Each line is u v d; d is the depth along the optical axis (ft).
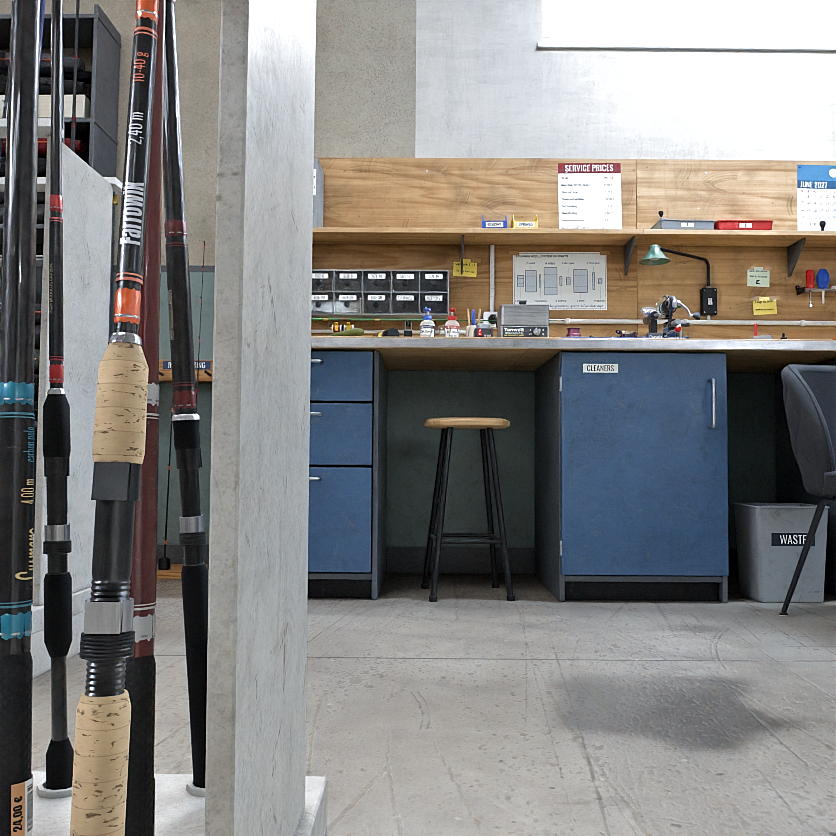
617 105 11.325
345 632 7.292
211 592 1.598
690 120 11.304
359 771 4.076
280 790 2.096
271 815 1.972
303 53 2.398
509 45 11.384
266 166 1.862
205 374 10.899
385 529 10.794
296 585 2.344
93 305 6.758
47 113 10.574
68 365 6.292
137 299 1.434
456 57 11.383
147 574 1.984
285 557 2.156
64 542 2.664
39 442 5.900
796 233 10.542
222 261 1.630
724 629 7.508
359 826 3.466
